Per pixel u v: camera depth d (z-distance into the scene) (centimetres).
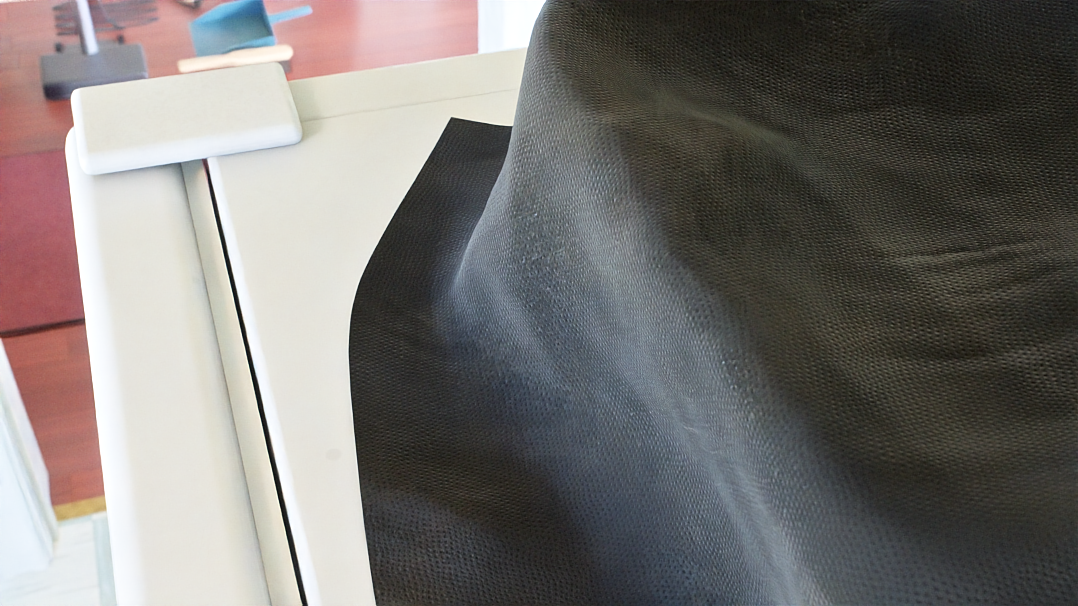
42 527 235.9
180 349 56.3
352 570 48.4
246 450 54.1
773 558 40.6
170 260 60.1
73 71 337.3
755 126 51.3
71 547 243.5
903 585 34.5
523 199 50.8
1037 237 46.4
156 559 48.9
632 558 48.6
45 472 252.9
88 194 63.2
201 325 57.5
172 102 65.6
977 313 42.8
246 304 57.8
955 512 35.3
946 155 51.2
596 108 47.8
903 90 53.5
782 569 39.6
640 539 48.7
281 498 52.9
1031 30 54.1
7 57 349.0
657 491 48.3
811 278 43.2
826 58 54.8
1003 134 51.8
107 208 62.4
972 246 46.2
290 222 61.5
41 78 335.7
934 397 39.5
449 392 54.3
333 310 57.6
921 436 37.8
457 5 374.6
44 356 276.0
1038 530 34.6
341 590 47.8
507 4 175.6
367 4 373.3
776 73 54.5
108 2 368.9
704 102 52.1
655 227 43.5
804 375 39.0
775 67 54.6
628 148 46.1
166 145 63.4
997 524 34.9
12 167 316.4
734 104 52.8
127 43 355.6
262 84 66.9
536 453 52.0
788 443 37.6
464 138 66.2
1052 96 52.5
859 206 47.8
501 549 48.8
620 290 45.9
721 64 54.3
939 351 41.4
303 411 53.6
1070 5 54.3
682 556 47.5
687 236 43.1
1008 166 50.5
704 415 42.2
